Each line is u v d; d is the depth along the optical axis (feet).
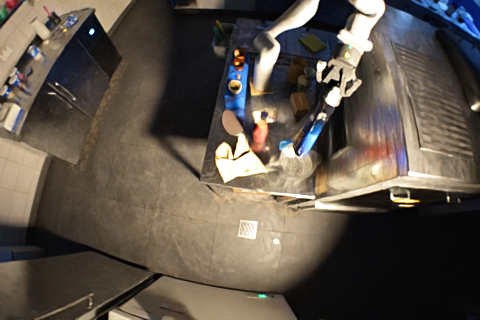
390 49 1.610
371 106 1.823
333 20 7.558
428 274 4.661
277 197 5.152
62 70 4.394
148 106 6.809
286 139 3.231
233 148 3.183
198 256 5.220
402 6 5.705
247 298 4.262
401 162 1.294
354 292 4.730
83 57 5.092
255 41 2.613
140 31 8.280
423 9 5.355
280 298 4.410
